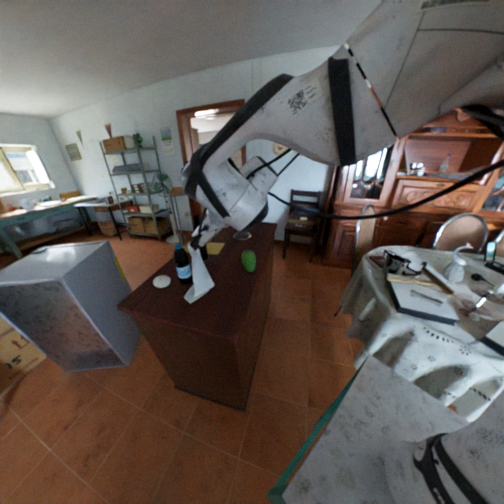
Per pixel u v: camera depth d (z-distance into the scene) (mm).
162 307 564
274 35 1403
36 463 671
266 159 2298
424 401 370
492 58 85
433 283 686
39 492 597
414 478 228
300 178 2288
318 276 2073
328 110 139
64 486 619
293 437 794
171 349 657
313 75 140
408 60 96
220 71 1914
